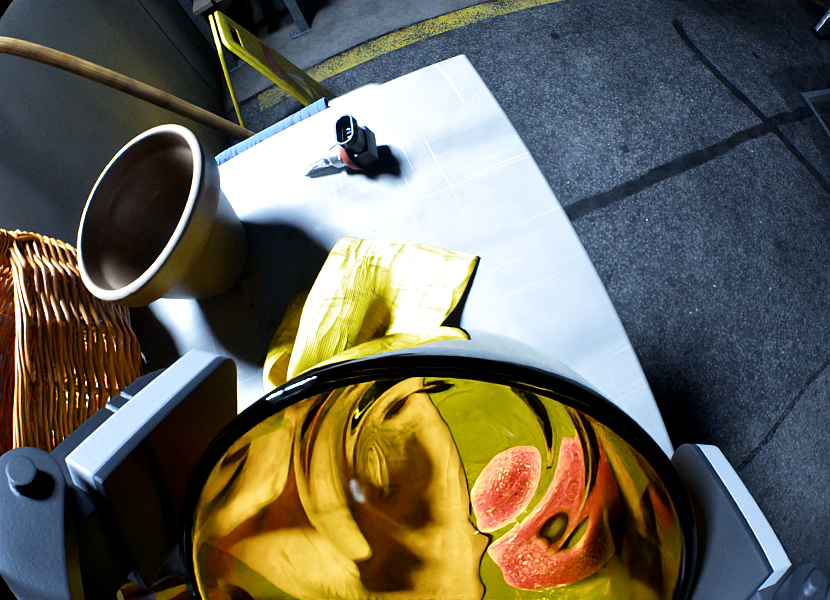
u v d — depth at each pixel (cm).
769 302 102.2
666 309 108.0
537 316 26.1
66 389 18.4
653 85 125.9
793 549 78.3
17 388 15.1
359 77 144.1
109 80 45.7
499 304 26.6
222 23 81.8
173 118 104.4
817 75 116.5
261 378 27.9
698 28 130.5
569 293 26.1
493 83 134.5
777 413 93.6
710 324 104.6
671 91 124.4
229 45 78.6
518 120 129.3
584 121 125.9
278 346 26.4
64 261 22.8
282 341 26.7
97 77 43.7
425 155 30.1
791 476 86.9
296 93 101.5
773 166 111.6
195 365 6.1
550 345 25.5
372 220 29.4
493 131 29.8
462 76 31.5
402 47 145.1
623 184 118.8
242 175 32.4
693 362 103.1
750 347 100.5
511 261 27.2
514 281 26.9
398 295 27.3
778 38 124.5
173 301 30.6
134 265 25.8
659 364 104.9
